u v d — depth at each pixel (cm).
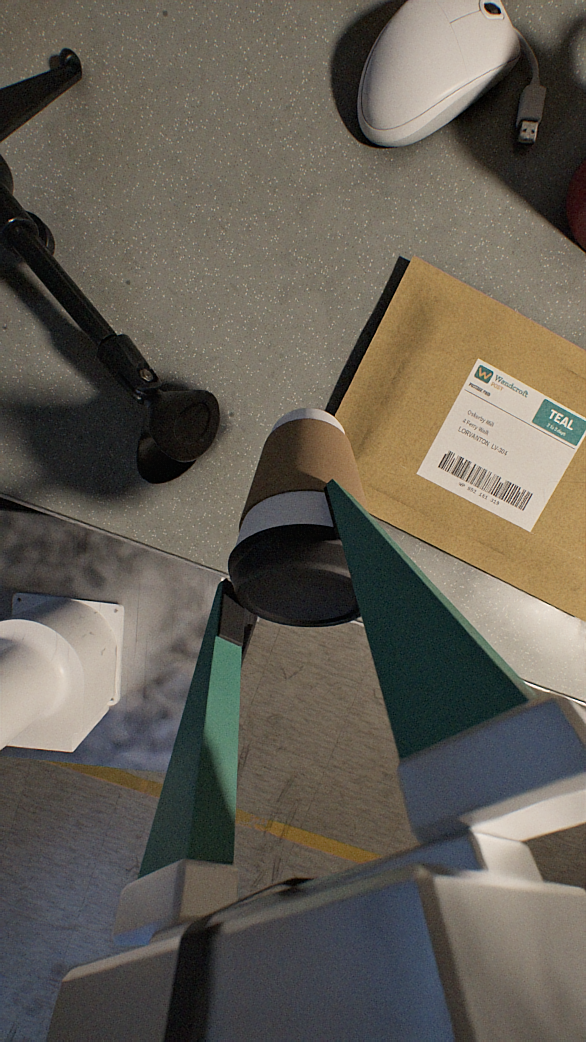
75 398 29.1
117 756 47.3
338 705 119.0
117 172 26.9
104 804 123.8
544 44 25.8
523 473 28.1
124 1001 5.9
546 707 5.3
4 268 27.8
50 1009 135.6
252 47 25.8
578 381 27.8
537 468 28.1
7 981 133.8
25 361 28.7
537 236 27.5
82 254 27.7
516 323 27.5
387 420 27.7
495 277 27.9
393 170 26.9
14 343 28.5
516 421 27.6
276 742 120.7
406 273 27.1
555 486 28.3
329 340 28.5
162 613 44.6
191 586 44.2
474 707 6.2
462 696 6.5
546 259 27.7
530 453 28.0
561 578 29.8
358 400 28.2
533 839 125.9
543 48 25.9
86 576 44.0
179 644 45.2
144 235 27.5
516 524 28.6
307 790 123.2
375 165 26.9
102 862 127.0
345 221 27.4
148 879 9.7
